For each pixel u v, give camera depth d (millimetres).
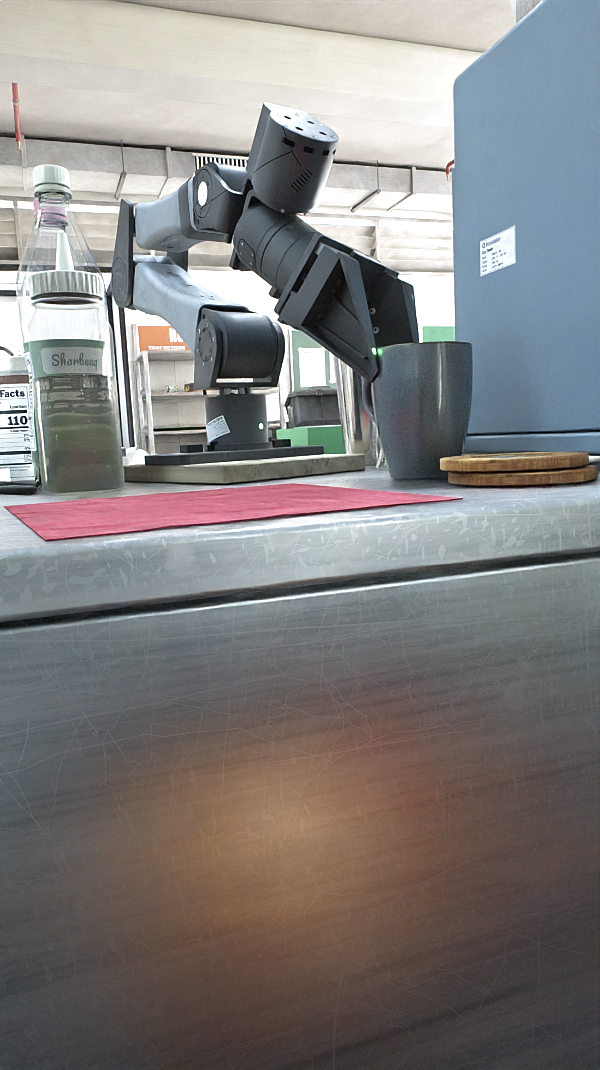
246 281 5615
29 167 4628
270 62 3517
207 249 5554
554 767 413
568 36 582
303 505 416
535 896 418
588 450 601
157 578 322
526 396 670
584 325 593
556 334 625
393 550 358
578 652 410
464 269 745
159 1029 351
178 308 794
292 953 370
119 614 325
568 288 606
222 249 5587
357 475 699
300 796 363
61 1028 335
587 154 574
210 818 348
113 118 4440
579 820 423
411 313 652
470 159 719
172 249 882
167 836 342
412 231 6059
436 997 403
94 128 4568
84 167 4725
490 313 710
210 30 3413
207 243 5513
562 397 624
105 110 4330
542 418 651
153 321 5420
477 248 721
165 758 338
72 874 329
